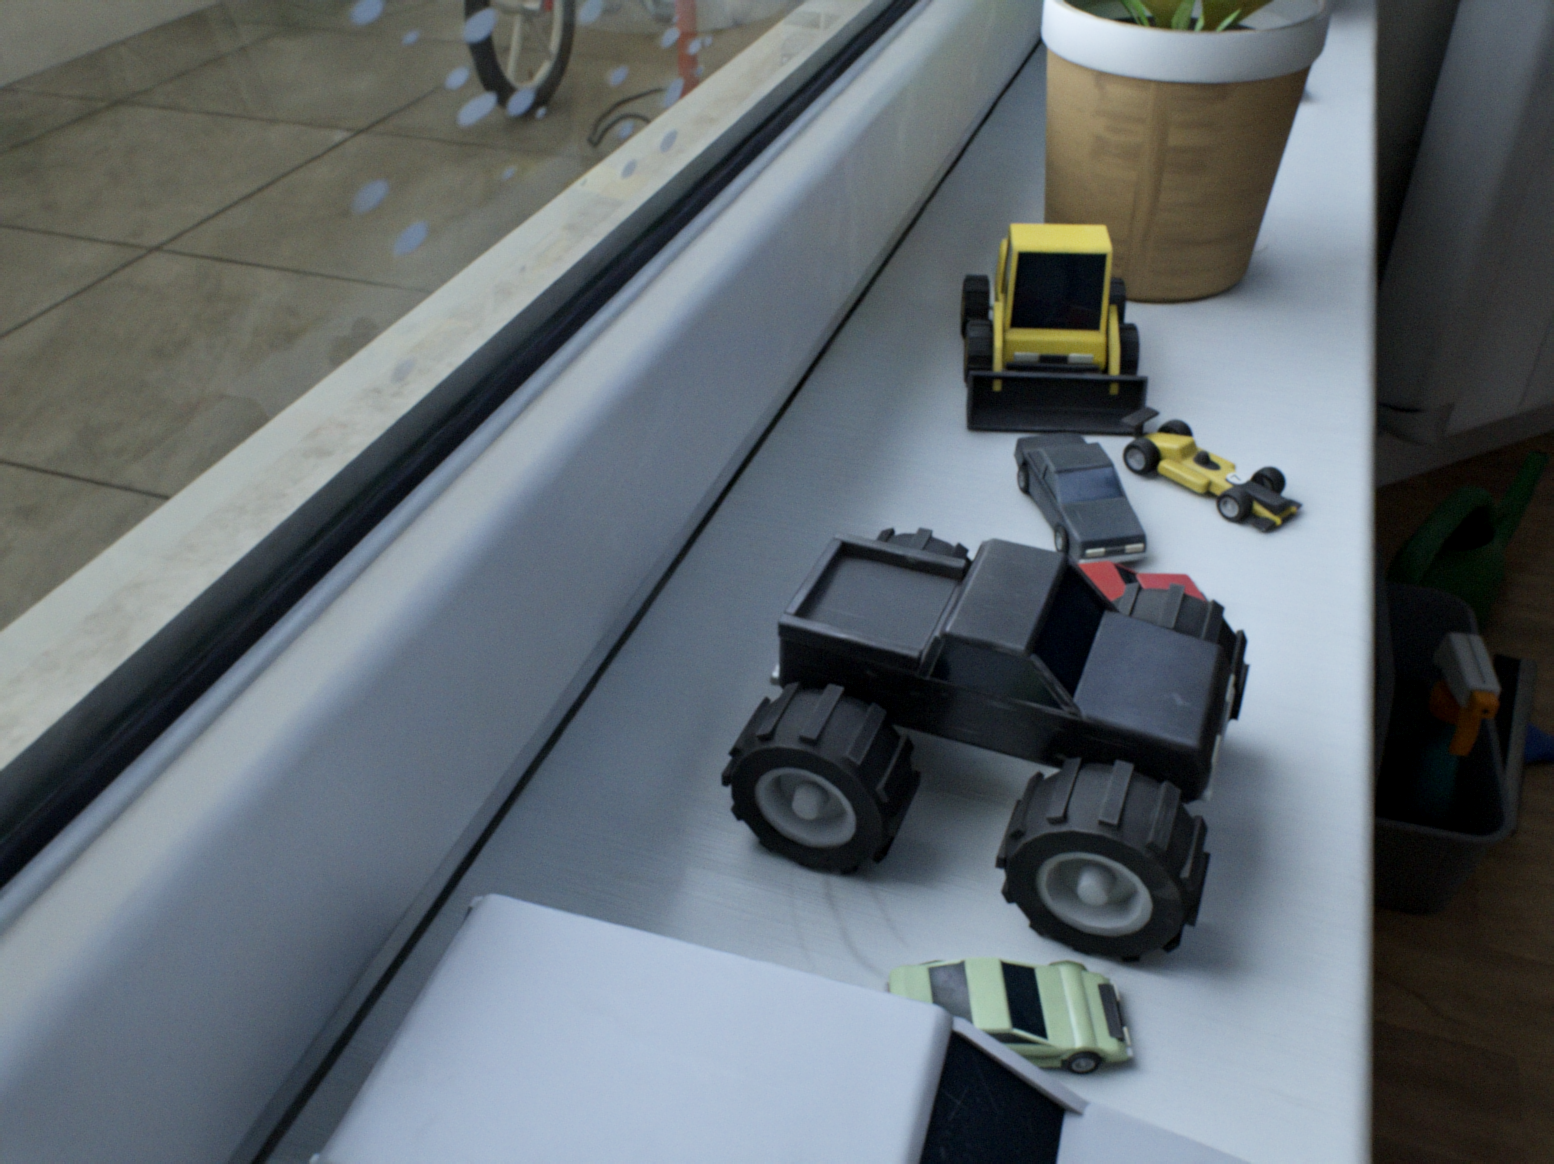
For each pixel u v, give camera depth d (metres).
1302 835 0.353
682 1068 0.231
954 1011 0.298
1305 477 0.490
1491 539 1.385
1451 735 1.064
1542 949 1.084
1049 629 0.324
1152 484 0.487
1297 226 0.672
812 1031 0.236
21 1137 0.186
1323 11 0.548
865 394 0.543
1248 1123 0.288
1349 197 0.702
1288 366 0.557
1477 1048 1.013
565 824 0.359
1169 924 0.305
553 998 0.243
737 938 0.329
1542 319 1.436
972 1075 0.238
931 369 0.559
